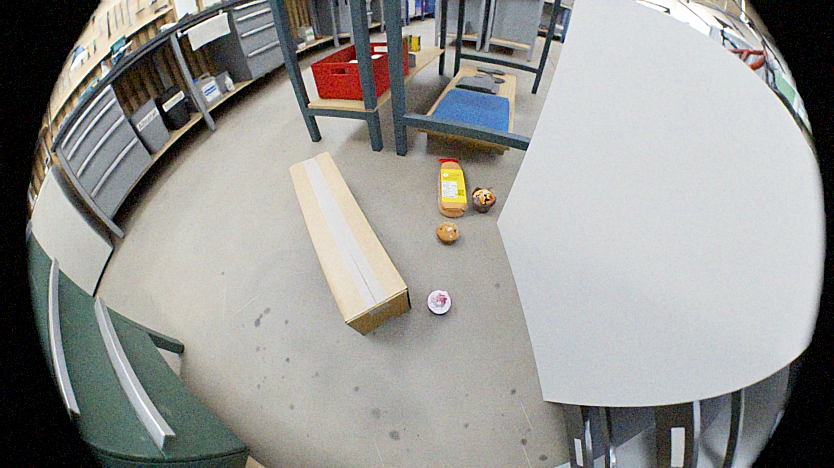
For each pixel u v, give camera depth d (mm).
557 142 408
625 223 267
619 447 324
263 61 1413
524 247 601
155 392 191
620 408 393
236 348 527
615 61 217
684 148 155
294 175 696
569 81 331
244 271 671
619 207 276
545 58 1257
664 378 173
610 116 262
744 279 86
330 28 2286
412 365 541
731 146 90
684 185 164
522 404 479
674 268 185
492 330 591
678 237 180
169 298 581
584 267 365
